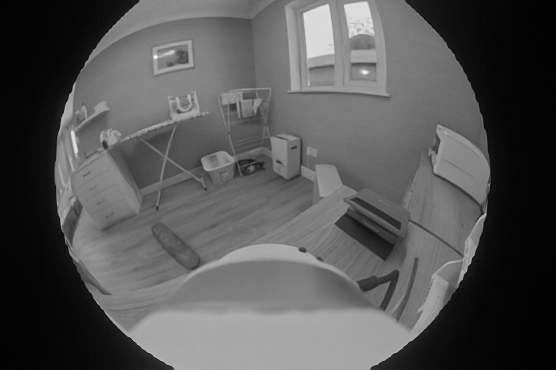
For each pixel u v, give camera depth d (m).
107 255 0.666
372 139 0.916
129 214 1.164
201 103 1.624
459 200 0.190
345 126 1.079
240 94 1.785
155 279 0.658
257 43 1.516
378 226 0.190
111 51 0.494
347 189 0.328
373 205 0.195
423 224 0.189
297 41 1.180
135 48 0.754
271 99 1.781
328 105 1.136
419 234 0.175
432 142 0.529
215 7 0.942
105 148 0.853
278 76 1.495
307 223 0.253
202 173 2.012
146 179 1.534
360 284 0.054
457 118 0.307
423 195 0.260
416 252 0.148
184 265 0.770
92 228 0.871
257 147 2.417
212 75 1.535
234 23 1.289
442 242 0.133
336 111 1.094
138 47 0.775
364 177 1.082
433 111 0.457
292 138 1.539
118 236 0.915
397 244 0.176
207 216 1.258
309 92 1.245
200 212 1.307
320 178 1.055
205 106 1.672
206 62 1.407
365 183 1.089
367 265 0.162
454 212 0.171
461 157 0.198
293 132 1.671
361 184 1.128
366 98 0.830
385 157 0.869
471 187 0.158
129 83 0.948
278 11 0.981
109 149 0.872
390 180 0.881
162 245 0.888
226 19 1.200
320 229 0.238
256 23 1.330
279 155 1.638
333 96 1.056
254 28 1.410
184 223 1.174
